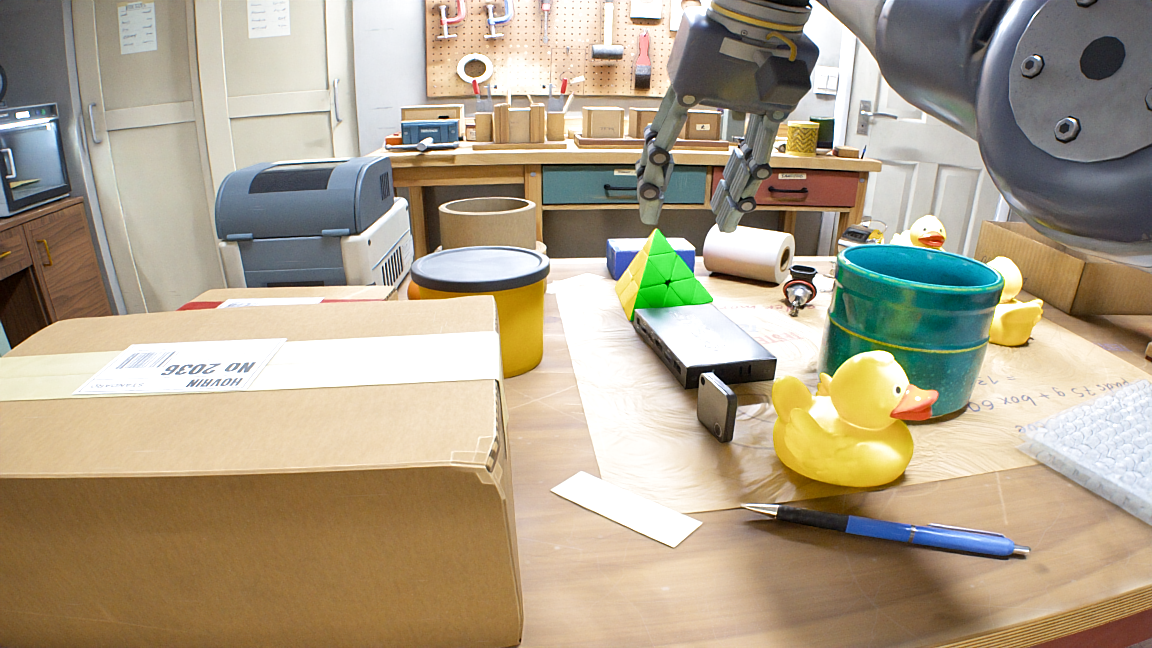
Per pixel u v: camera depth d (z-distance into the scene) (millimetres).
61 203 1812
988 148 151
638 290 564
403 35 1966
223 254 476
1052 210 133
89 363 227
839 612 254
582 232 2430
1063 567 276
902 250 457
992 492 337
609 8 1983
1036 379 479
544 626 242
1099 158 118
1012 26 141
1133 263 130
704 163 1752
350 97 2046
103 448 172
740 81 402
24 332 1767
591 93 2164
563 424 395
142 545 174
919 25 178
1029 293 703
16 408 188
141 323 272
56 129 1768
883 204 2602
